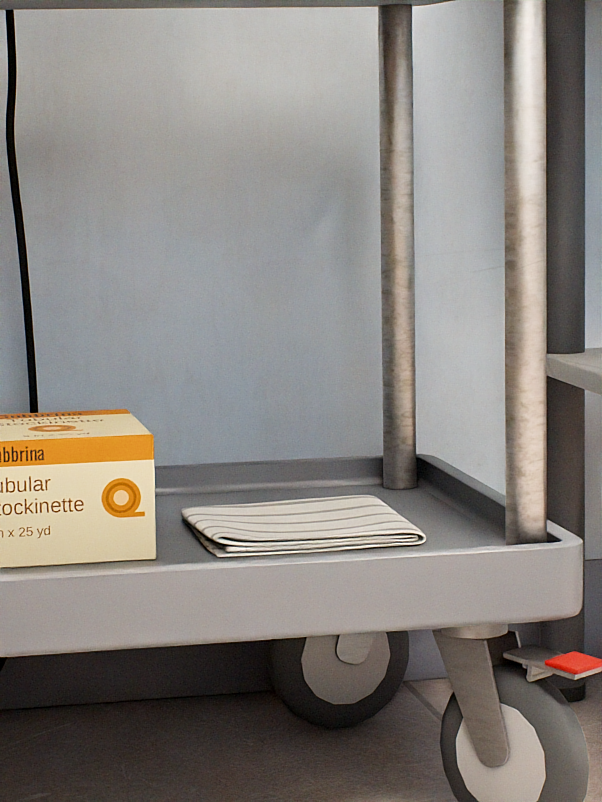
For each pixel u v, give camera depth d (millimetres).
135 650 1935
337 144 1920
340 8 1906
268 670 1825
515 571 1492
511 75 1478
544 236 1495
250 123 1902
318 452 1951
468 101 1939
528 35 1470
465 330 1964
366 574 1471
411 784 1689
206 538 1642
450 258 1953
